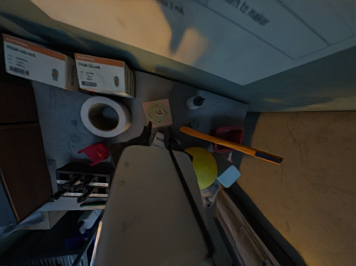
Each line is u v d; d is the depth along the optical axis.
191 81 0.272
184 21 0.100
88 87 0.180
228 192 0.515
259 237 0.341
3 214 0.202
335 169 0.236
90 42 0.172
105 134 0.234
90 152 0.240
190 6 0.085
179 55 0.161
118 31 0.131
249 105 0.389
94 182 0.271
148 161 0.092
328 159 0.248
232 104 0.342
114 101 0.218
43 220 0.531
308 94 0.198
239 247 0.378
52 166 0.267
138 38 0.139
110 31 0.134
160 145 0.291
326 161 0.251
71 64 0.172
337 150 0.237
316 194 0.259
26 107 0.205
